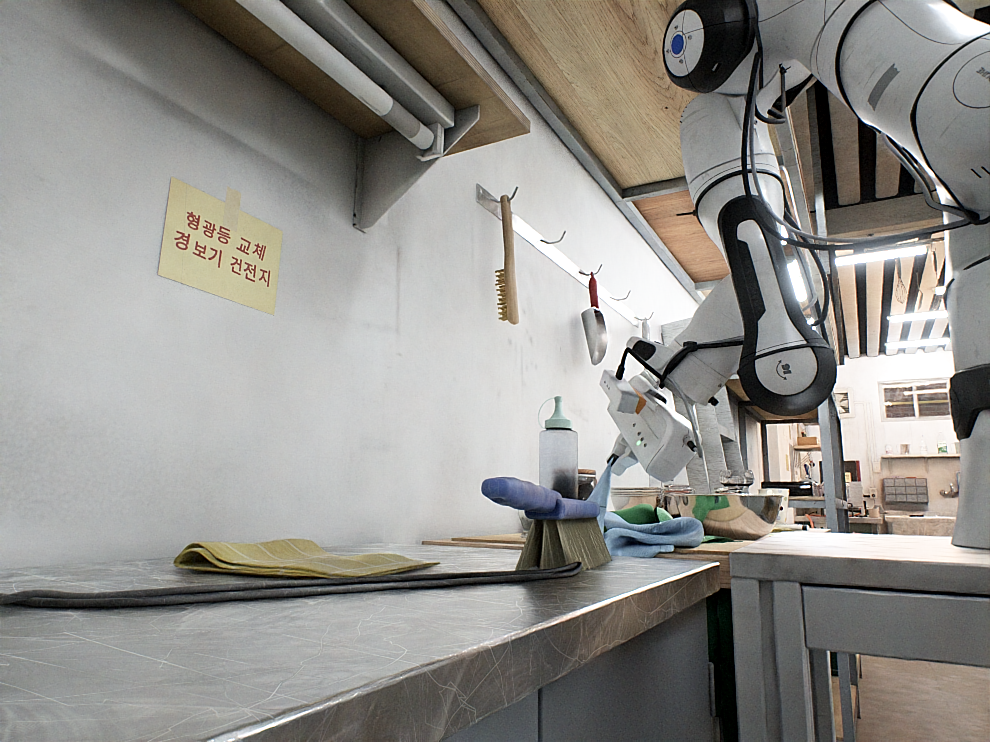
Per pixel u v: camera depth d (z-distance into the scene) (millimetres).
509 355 1291
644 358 876
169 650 250
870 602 380
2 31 542
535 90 1423
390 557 582
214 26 723
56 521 548
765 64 749
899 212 3894
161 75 667
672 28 755
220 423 696
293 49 757
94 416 582
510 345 1298
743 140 719
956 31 549
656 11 1230
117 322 607
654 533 850
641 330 2111
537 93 1433
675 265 2449
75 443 566
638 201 2001
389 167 912
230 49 747
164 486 635
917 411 7738
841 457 4000
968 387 524
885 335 7221
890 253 4693
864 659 4196
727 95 819
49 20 575
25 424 534
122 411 605
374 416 918
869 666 4011
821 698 699
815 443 6280
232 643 264
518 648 297
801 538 615
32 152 554
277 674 219
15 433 527
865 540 598
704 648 661
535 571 530
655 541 811
